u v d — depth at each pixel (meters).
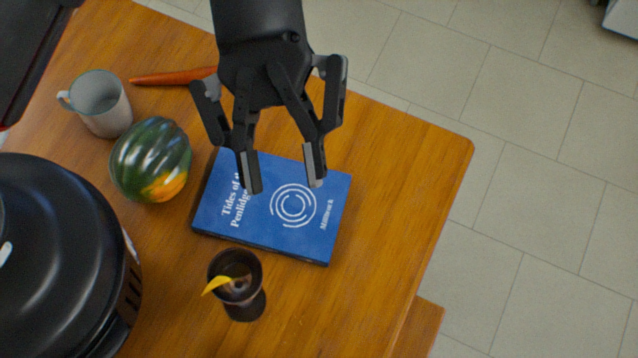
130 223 1.020
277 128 1.088
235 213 1.004
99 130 1.046
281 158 1.042
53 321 0.728
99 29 1.167
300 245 0.984
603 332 1.691
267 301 0.972
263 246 0.985
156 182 0.949
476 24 2.079
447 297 1.726
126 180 0.946
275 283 0.983
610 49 2.044
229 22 0.501
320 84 1.123
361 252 1.003
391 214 1.028
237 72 0.523
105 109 1.097
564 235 1.797
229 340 0.949
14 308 0.719
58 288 0.739
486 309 1.714
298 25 0.513
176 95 1.113
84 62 1.138
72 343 0.761
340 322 0.960
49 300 0.733
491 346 1.676
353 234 1.015
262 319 0.961
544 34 2.065
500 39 2.057
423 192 1.044
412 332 1.242
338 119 0.522
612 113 1.952
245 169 0.542
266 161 1.040
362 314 0.965
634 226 1.809
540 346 1.676
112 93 1.090
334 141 1.079
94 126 1.035
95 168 1.057
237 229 0.994
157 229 1.016
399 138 1.082
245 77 0.521
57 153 1.068
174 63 1.139
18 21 0.406
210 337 0.950
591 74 2.007
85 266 0.754
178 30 1.167
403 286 0.982
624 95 1.977
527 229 1.803
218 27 0.512
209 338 0.950
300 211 1.006
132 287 0.957
